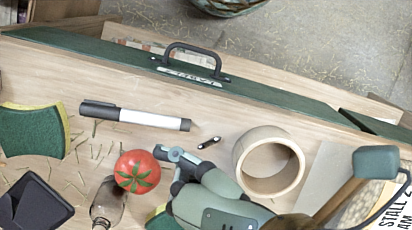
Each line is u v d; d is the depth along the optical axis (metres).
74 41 0.429
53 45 0.375
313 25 1.211
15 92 0.352
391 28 1.232
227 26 1.193
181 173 0.254
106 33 0.914
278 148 0.403
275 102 0.433
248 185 0.379
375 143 0.411
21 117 0.336
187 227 0.225
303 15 1.195
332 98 1.037
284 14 1.189
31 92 0.354
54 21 0.599
